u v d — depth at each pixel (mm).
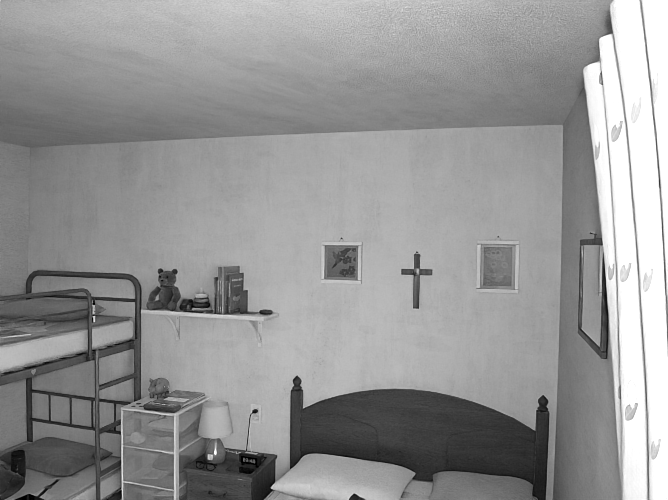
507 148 2942
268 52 1853
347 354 3193
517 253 2915
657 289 655
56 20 1573
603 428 1647
